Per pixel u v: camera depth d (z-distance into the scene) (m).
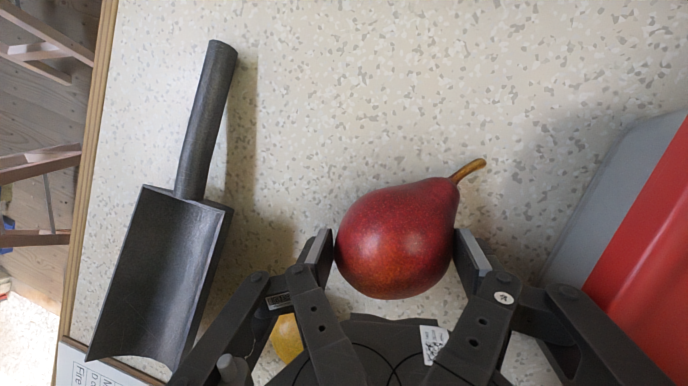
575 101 0.157
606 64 0.152
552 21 0.154
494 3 0.159
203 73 0.178
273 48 0.190
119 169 0.233
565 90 0.157
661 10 0.143
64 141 1.391
